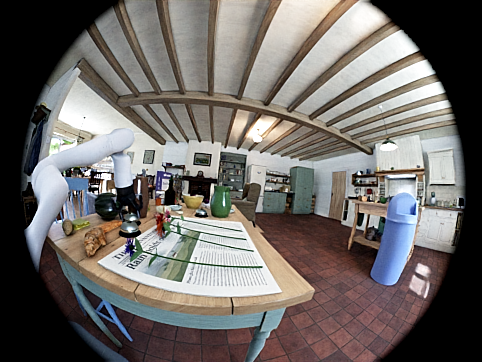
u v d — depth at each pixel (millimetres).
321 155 5018
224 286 209
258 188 3113
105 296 142
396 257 637
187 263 266
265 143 4689
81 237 179
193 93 1966
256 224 3446
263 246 430
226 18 617
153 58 1029
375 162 2925
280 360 280
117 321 220
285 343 414
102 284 113
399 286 458
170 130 3879
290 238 2502
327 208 5078
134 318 390
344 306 620
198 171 4755
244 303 172
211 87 1791
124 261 190
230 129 3527
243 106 2205
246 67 1334
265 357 318
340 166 4534
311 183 5617
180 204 1057
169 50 914
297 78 1468
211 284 210
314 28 571
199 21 618
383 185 2525
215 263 290
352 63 817
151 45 786
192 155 4826
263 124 3222
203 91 2005
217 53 1154
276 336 486
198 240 411
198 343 390
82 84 860
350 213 3376
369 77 858
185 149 5158
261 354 344
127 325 300
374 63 599
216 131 3958
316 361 201
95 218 333
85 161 179
